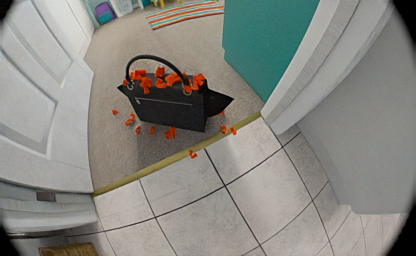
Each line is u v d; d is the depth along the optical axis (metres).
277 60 0.387
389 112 0.102
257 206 0.399
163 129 0.548
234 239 0.348
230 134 0.527
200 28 0.942
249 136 0.520
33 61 0.190
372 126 0.169
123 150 0.511
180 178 0.459
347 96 0.239
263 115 0.549
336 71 0.177
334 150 0.345
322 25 0.150
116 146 0.519
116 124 0.569
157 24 1.040
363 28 0.069
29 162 0.149
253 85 0.602
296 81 0.297
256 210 0.392
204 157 0.492
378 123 0.146
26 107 0.172
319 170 0.428
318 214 0.342
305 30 0.228
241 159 0.481
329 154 0.374
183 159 0.491
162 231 0.370
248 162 0.475
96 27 1.445
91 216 0.342
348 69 0.148
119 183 0.444
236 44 0.548
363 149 0.212
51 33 0.278
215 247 0.338
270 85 0.488
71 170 0.337
